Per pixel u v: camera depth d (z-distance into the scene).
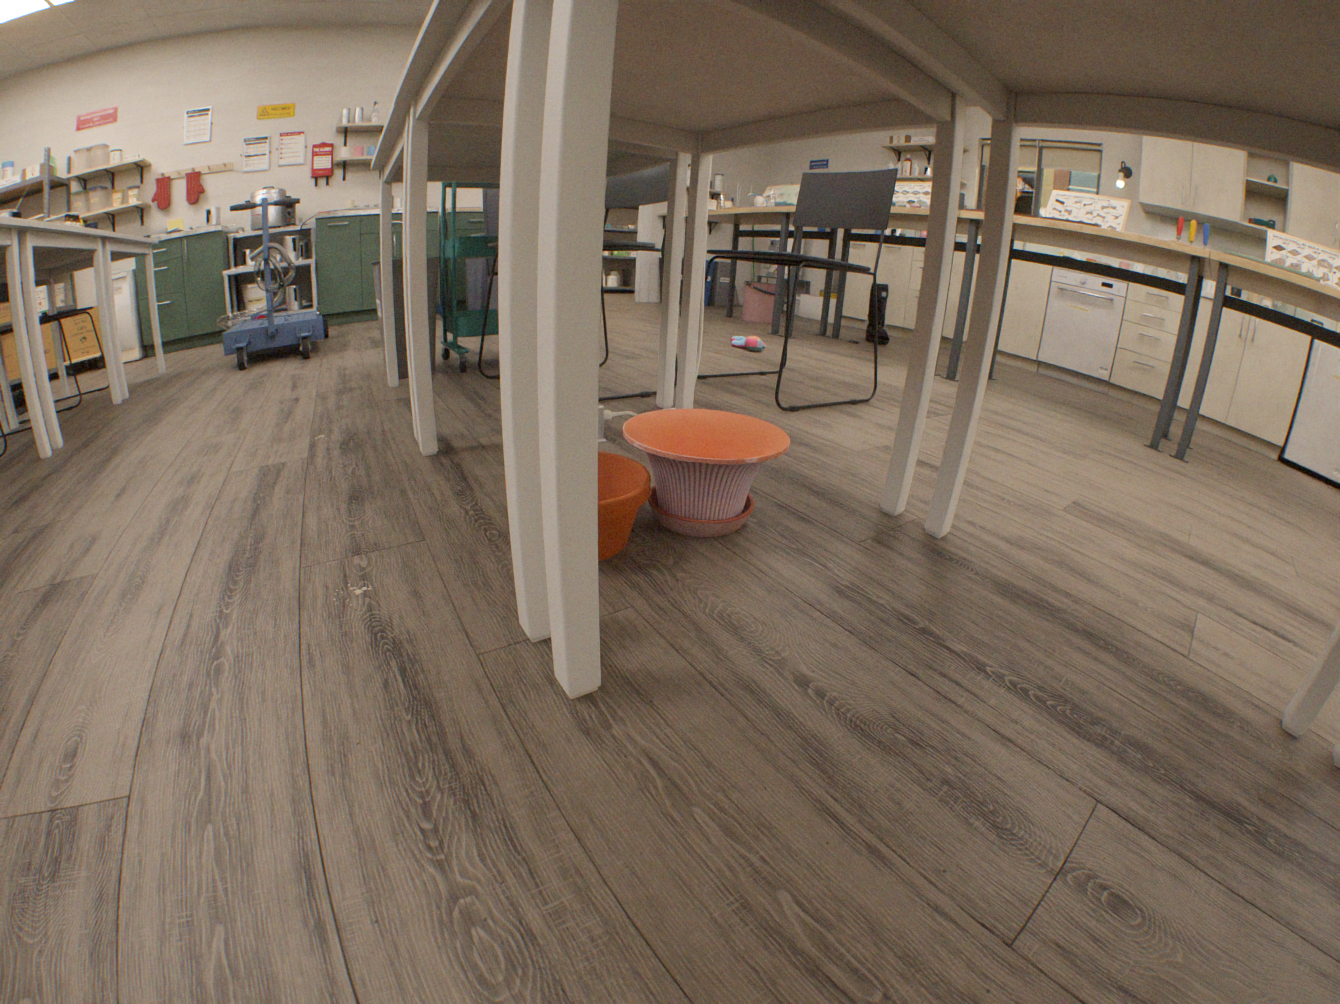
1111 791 0.358
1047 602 0.658
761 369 2.138
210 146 2.689
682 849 0.342
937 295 0.734
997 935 0.259
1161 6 0.218
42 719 0.281
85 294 2.457
